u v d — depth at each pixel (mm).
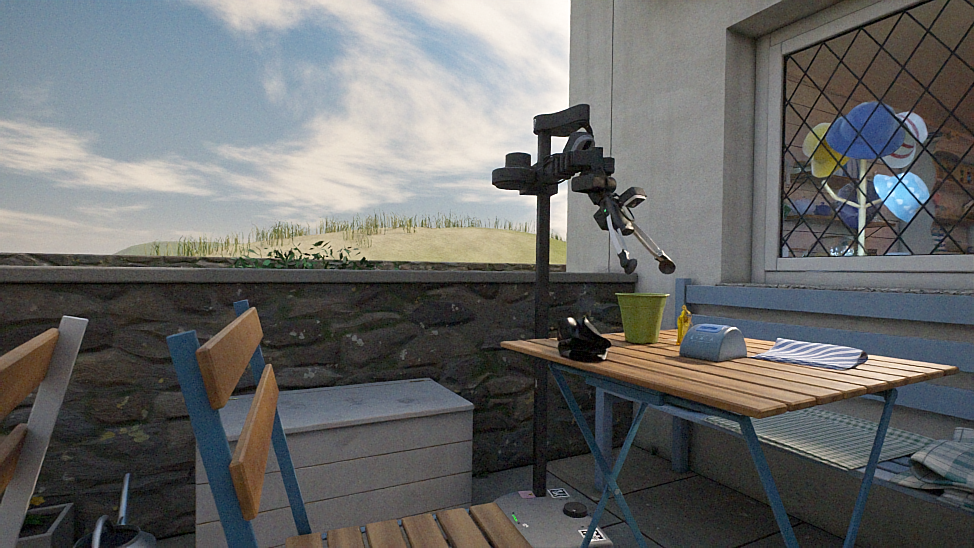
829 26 1864
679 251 2266
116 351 1533
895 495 1517
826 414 1533
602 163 1222
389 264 5170
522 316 2211
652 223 2415
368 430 1453
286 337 1759
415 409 1525
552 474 2150
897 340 1458
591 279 2361
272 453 1334
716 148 2092
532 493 1605
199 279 1614
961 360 1329
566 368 1021
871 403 1575
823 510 1704
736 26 2038
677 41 2280
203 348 374
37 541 1282
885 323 1542
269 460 1331
